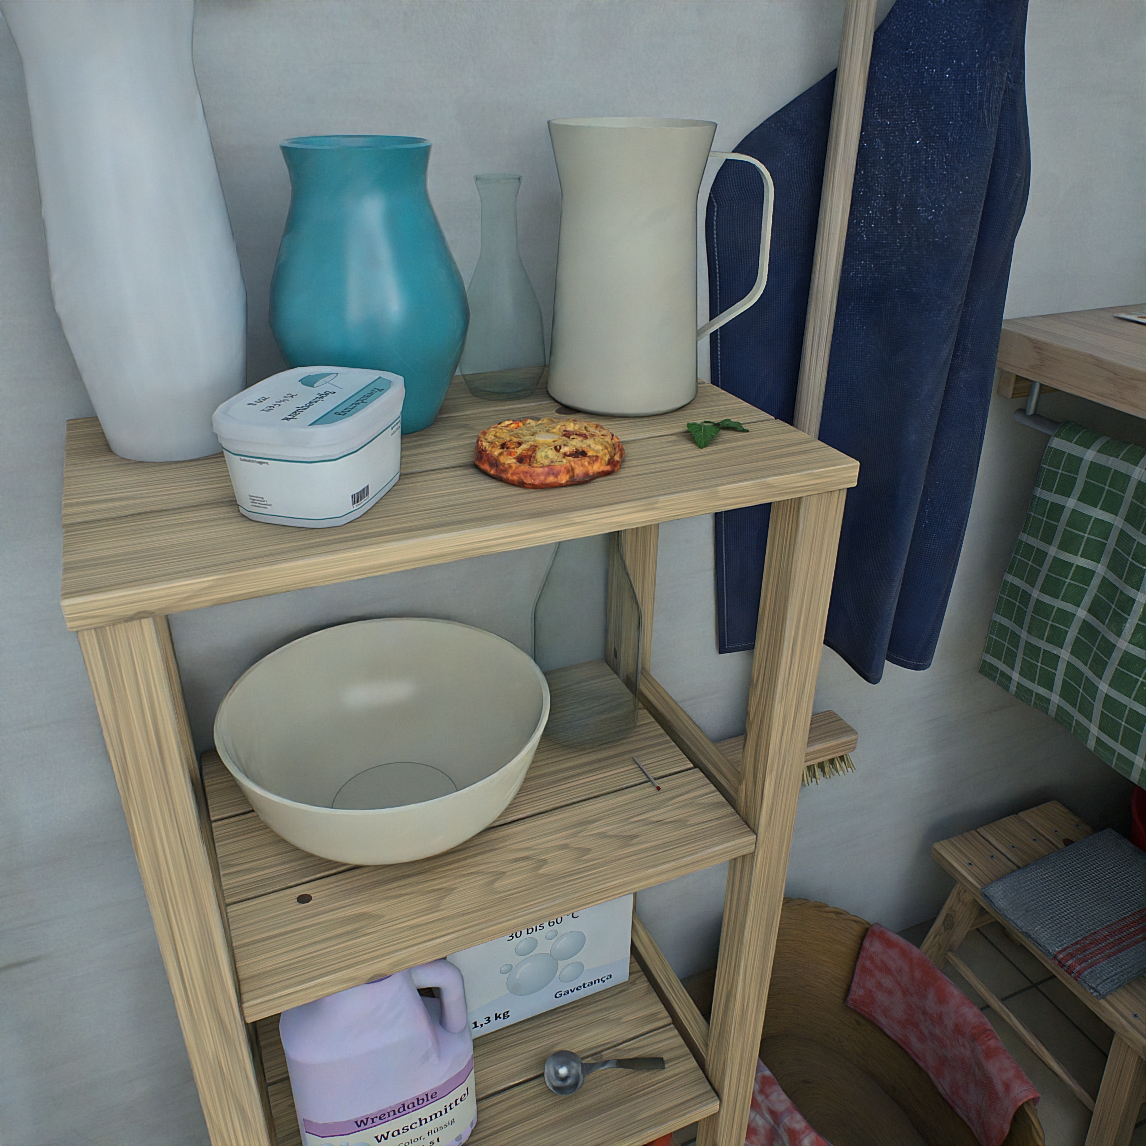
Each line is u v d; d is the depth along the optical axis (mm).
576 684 915
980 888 1200
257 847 723
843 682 1139
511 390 732
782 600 653
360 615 837
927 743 1262
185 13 517
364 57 653
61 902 840
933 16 747
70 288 543
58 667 749
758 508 943
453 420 671
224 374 591
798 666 675
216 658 800
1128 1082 1065
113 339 550
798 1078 1224
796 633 660
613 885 696
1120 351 886
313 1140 774
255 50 626
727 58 756
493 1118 871
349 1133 771
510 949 906
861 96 750
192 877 545
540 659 939
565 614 928
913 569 948
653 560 886
